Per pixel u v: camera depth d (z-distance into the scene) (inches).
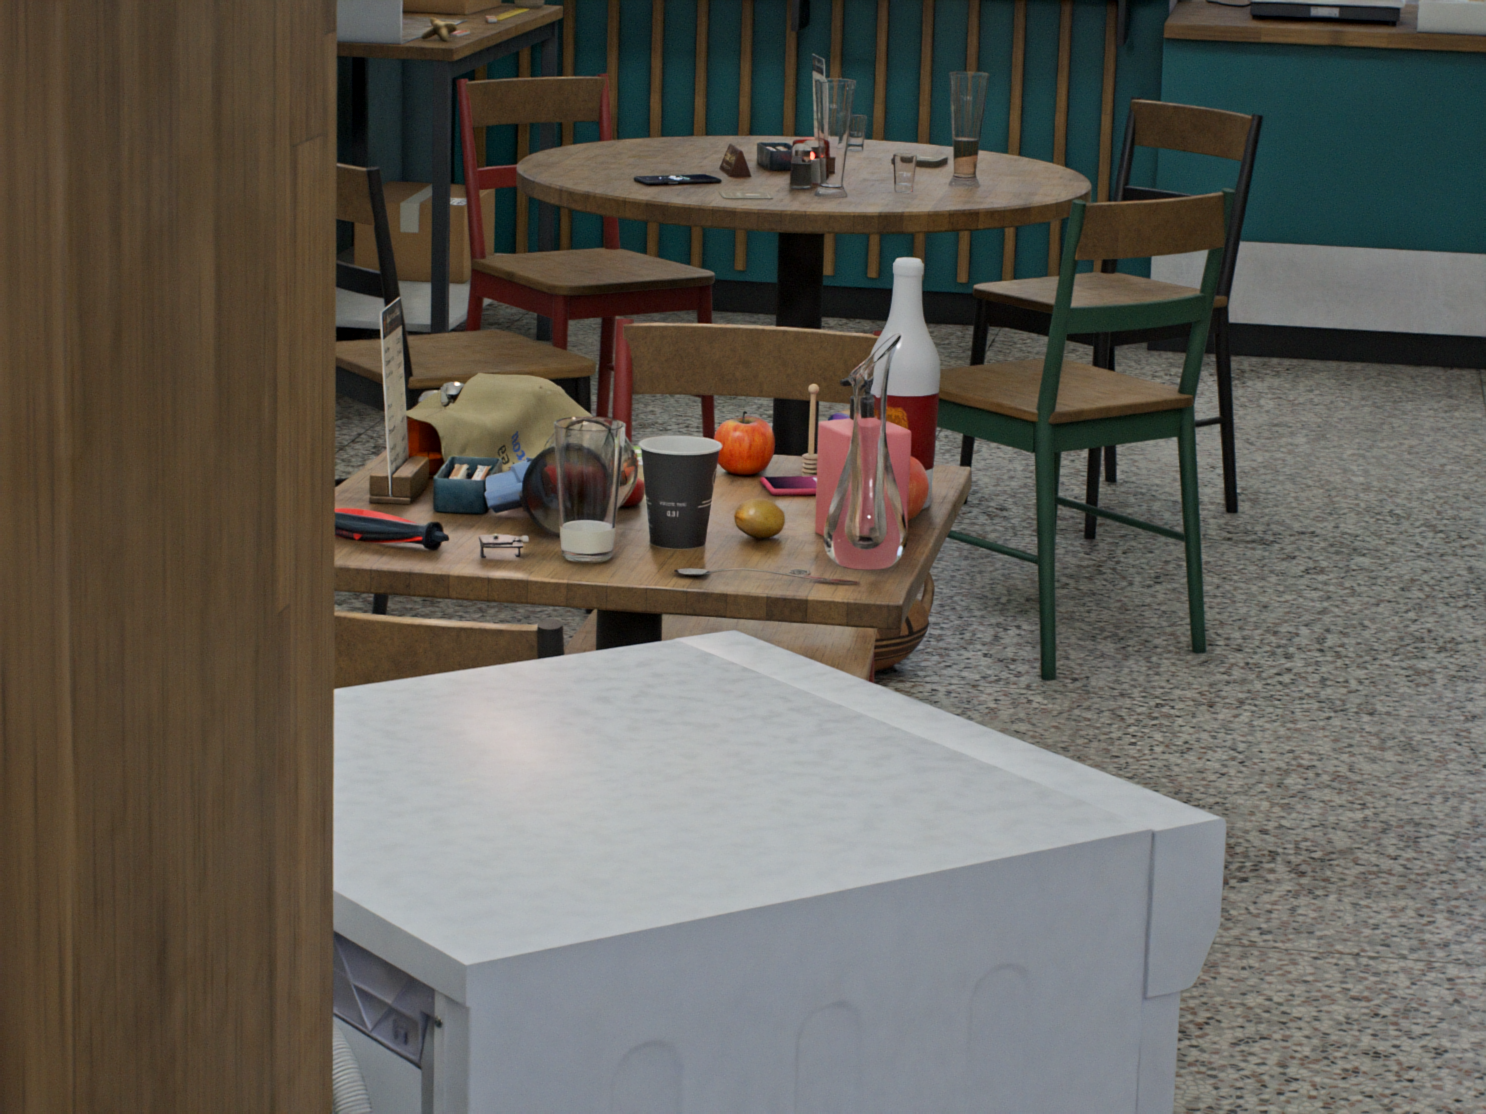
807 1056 98.86
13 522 35.78
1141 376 363.96
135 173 36.89
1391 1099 178.24
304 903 54.34
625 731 112.24
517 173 276.67
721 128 388.76
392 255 251.87
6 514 35.77
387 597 257.02
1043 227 385.58
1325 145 370.02
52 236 35.07
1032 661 256.34
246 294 40.94
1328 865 213.60
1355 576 283.93
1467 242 369.88
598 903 96.47
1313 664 257.79
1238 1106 176.78
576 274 300.20
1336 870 212.74
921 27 382.99
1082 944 103.74
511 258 307.38
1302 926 202.89
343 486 167.47
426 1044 94.15
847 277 390.13
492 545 154.16
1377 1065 182.62
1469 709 247.50
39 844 36.50
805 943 97.84
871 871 99.76
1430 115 367.69
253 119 40.76
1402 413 349.15
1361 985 193.88
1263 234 373.01
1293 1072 181.35
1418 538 297.41
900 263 164.15
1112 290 300.29
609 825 103.03
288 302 51.41
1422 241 370.58
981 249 387.15
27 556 35.84
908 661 255.36
